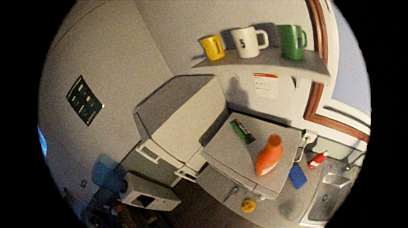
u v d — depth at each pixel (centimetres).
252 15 26.8
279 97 45.5
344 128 15.4
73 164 33.4
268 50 29.0
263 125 52.0
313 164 32.8
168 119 48.8
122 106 81.2
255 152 43.3
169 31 62.7
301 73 15.5
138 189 74.6
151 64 92.1
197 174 75.9
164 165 129.9
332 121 22.9
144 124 58.1
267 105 55.1
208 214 96.4
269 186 28.8
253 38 24.2
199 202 115.7
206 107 64.8
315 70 12.7
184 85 72.9
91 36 36.3
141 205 75.0
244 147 47.8
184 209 110.4
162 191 112.1
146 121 56.4
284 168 30.9
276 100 48.1
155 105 68.1
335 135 22.9
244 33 23.4
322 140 32.9
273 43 30.3
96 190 52.1
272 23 24.2
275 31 25.9
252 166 39.0
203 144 71.6
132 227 37.8
